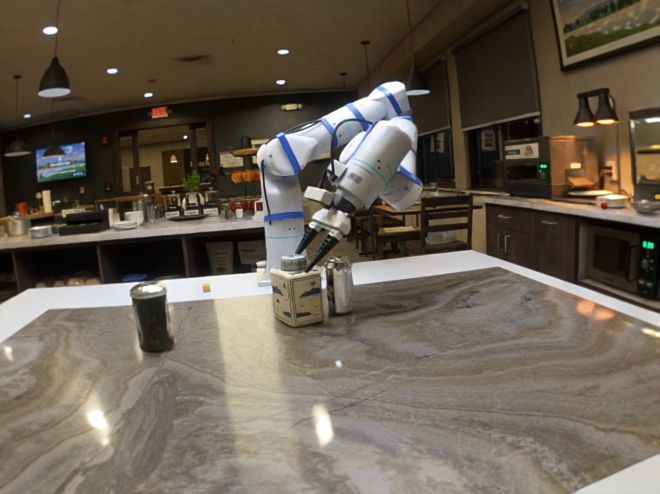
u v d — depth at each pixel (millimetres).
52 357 746
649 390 469
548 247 2172
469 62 4115
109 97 6802
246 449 478
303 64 6281
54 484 370
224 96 8032
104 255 2305
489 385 587
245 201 2673
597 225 1855
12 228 2431
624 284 1644
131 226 2285
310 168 8401
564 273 2032
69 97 6191
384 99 1323
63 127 7683
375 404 573
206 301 1156
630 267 1602
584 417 452
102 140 7789
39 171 7585
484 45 3744
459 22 3759
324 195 903
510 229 2592
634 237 1569
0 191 7481
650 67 1844
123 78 5750
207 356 776
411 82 3569
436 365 678
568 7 2407
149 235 2229
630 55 1978
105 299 1210
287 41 5068
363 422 529
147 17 3666
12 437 449
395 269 1400
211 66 5859
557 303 901
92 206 6272
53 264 2692
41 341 833
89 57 4479
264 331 902
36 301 1186
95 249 2839
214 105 8045
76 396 592
